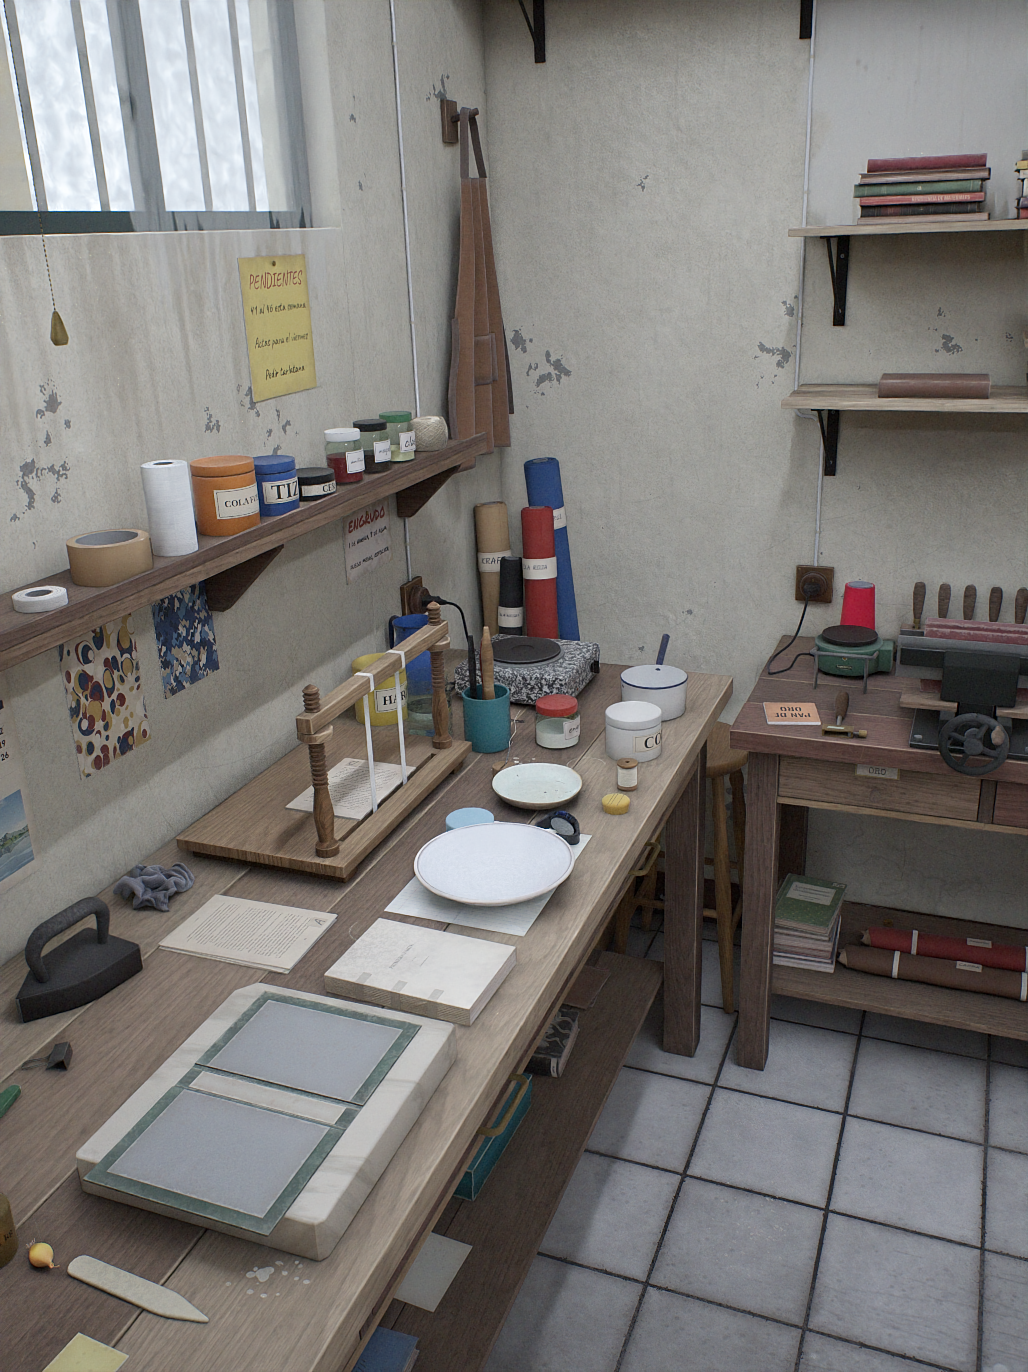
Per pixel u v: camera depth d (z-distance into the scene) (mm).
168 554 1659
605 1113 2579
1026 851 2879
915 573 2747
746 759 2757
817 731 2352
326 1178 1134
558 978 1539
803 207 2562
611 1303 2124
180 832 1920
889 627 2812
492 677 2126
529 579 2749
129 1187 1129
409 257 2441
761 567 2875
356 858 1739
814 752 2327
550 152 2720
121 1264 1105
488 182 2786
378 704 2278
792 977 2705
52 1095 1329
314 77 2120
